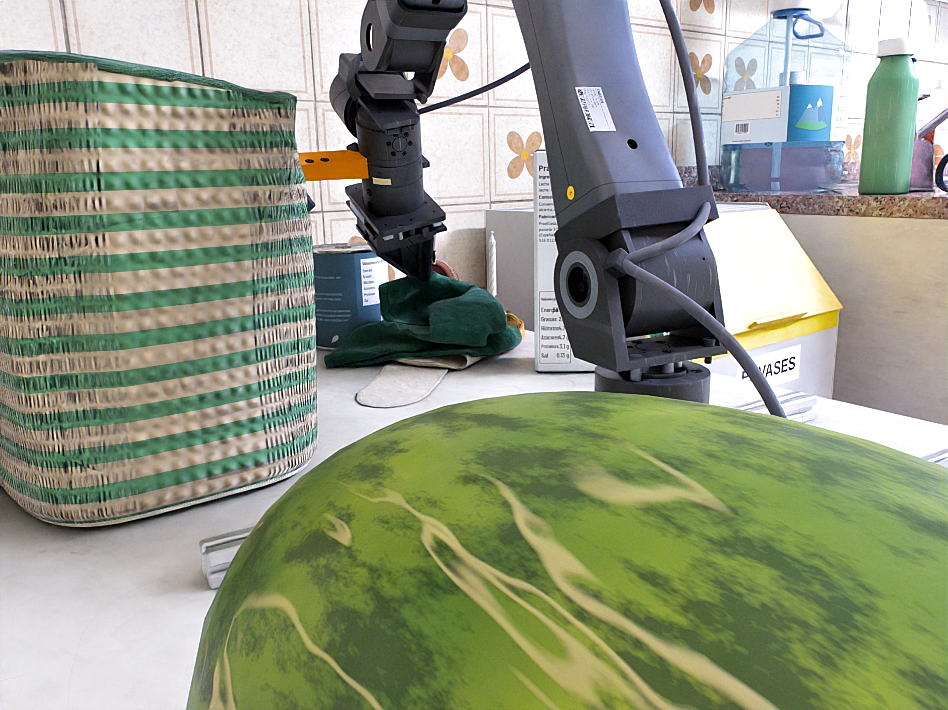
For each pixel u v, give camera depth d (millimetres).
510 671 95
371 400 705
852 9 1800
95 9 889
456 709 95
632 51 457
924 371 1151
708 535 102
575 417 145
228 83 449
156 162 428
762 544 99
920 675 79
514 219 1170
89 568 419
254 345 489
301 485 179
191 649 345
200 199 448
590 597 99
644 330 427
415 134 739
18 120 405
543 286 770
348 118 771
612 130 431
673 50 1468
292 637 124
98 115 396
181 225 443
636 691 86
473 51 1203
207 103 439
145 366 449
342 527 141
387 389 740
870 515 102
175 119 429
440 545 120
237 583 157
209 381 473
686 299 369
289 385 516
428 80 727
